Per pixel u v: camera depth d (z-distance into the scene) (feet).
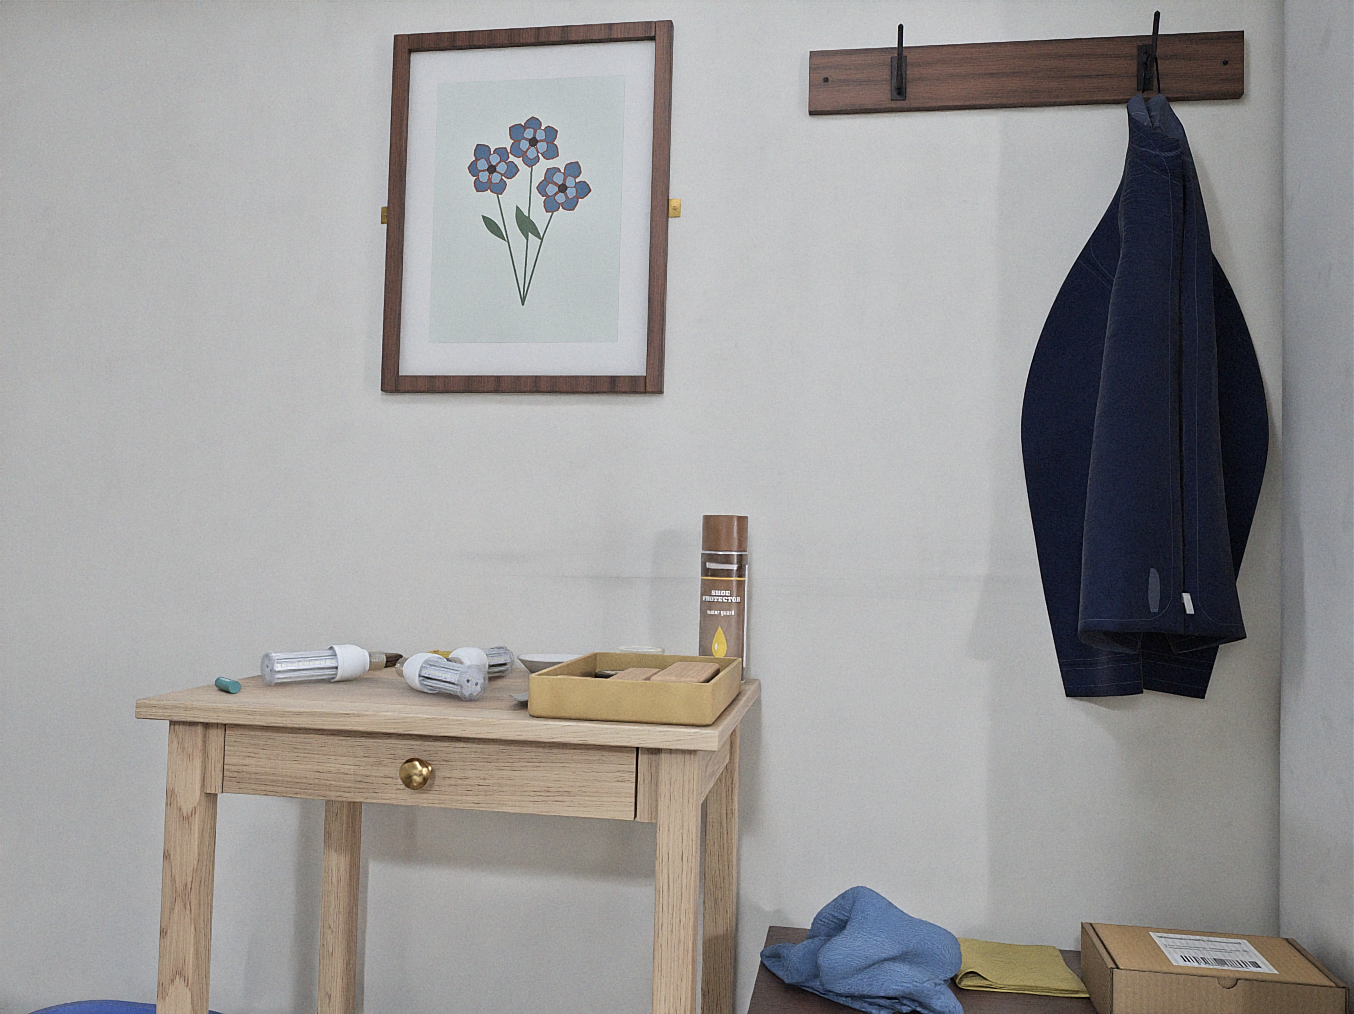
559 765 3.919
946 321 5.270
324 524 5.744
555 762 3.921
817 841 5.264
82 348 6.018
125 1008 5.670
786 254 5.410
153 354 5.947
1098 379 5.097
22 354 6.077
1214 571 4.617
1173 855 5.003
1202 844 4.985
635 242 5.510
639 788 3.875
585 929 5.428
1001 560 5.181
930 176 5.312
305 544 5.756
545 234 5.587
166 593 5.873
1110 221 5.082
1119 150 5.174
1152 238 4.776
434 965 5.545
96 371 5.998
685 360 5.469
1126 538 4.597
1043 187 5.224
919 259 5.304
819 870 5.256
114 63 6.062
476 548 5.603
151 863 5.820
